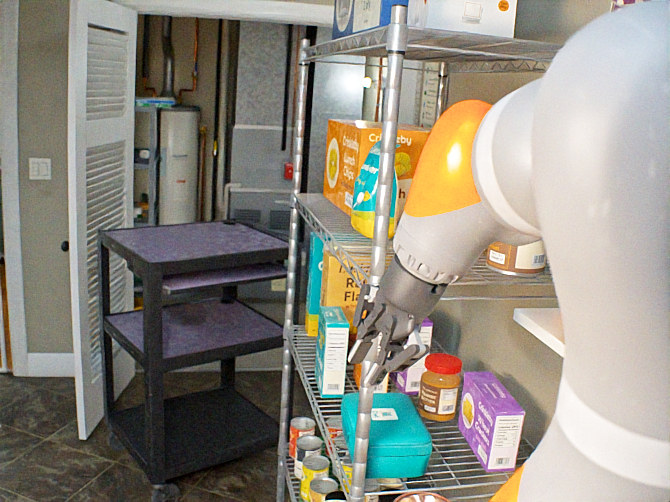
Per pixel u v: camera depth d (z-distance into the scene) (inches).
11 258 135.52
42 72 127.99
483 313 67.63
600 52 12.31
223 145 204.78
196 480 110.59
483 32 44.01
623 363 14.25
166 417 115.93
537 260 46.33
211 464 104.99
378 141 57.62
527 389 58.22
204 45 207.94
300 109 72.47
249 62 189.68
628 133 11.86
